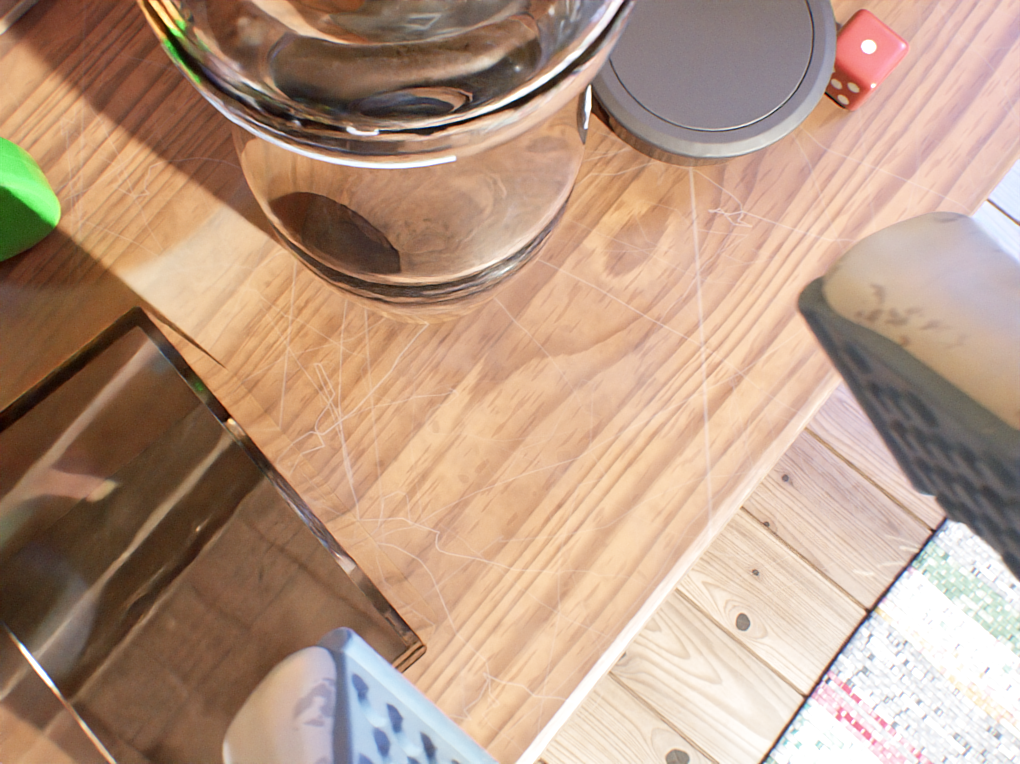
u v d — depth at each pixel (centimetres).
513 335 27.0
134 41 27.8
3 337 26.6
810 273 27.4
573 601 26.1
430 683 25.7
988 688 98.3
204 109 27.6
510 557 26.2
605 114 27.5
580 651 25.9
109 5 27.9
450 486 26.4
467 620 26.0
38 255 26.9
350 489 26.3
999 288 7.2
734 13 25.9
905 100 28.1
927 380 7.0
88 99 27.5
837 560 100.1
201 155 27.4
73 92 27.5
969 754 97.5
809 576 99.8
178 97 27.6
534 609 26.0
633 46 25.7
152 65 27.7
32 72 27.6
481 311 27.0
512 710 25.7
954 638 98.9
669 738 97.5
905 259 7.7
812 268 27.4
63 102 27.5
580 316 27.1
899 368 7.2
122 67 27.7
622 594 26.1
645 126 25.5
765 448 26.7
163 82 27.6
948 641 98.8
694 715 97.8
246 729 8.6
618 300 27.2
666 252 27.4
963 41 28.4
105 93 27.6
